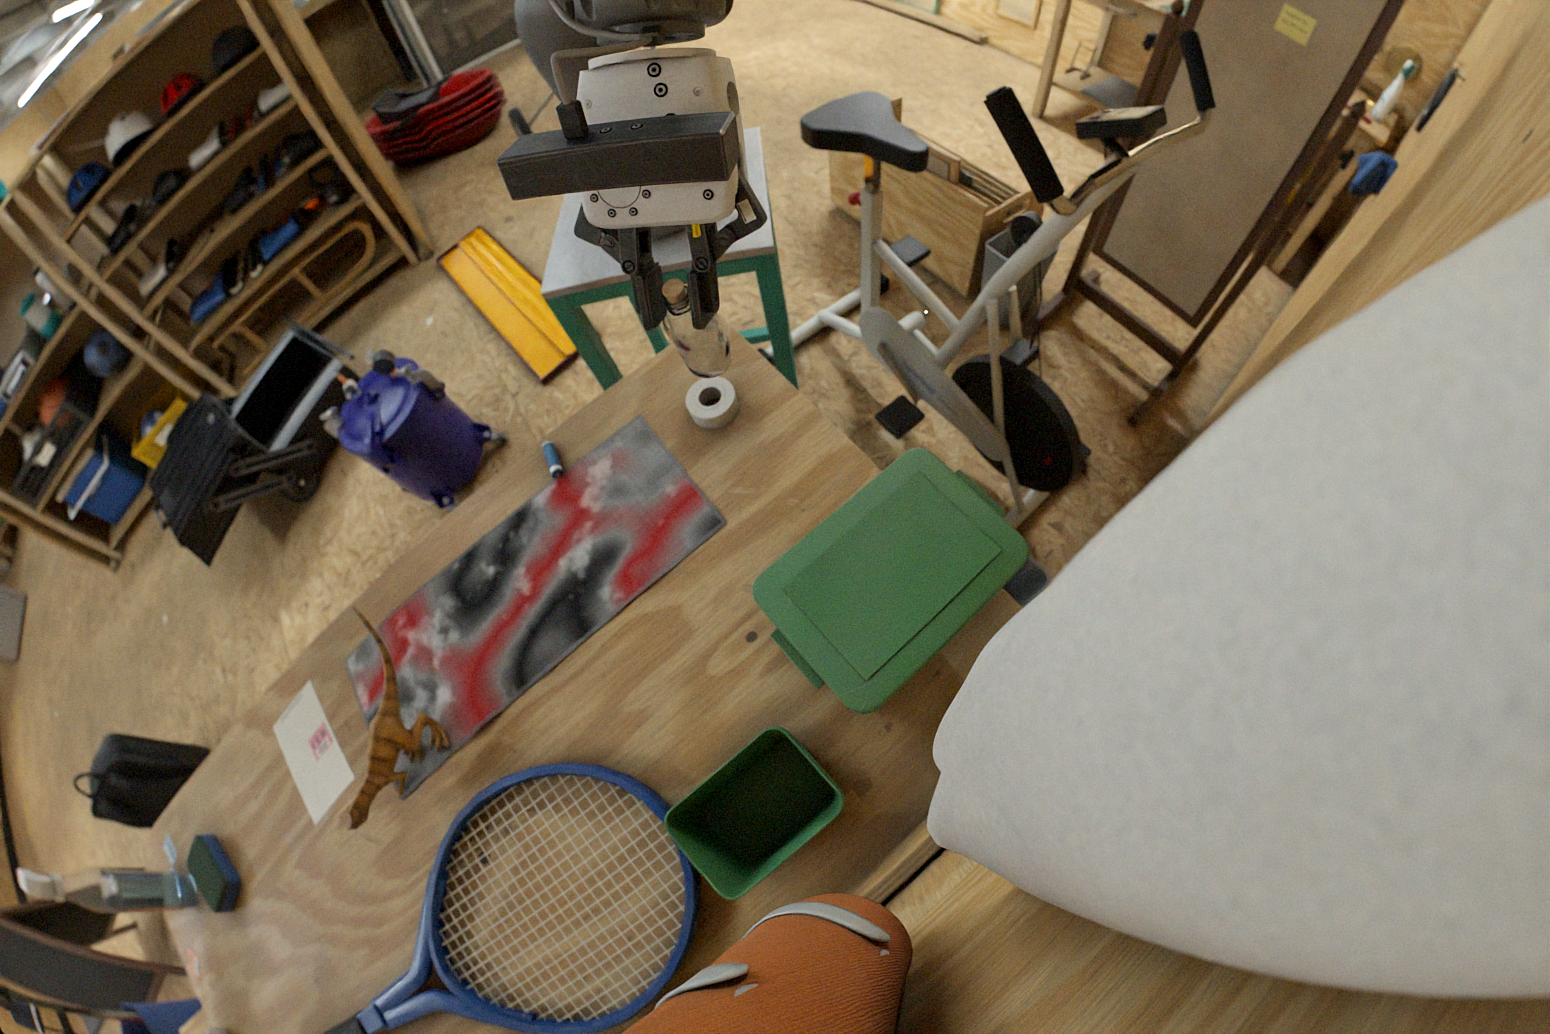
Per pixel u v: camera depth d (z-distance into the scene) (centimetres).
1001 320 170.3
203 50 80.2
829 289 180.5
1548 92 22.3
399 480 122.6
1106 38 222.1
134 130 63.8
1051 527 145.3
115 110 60.5
